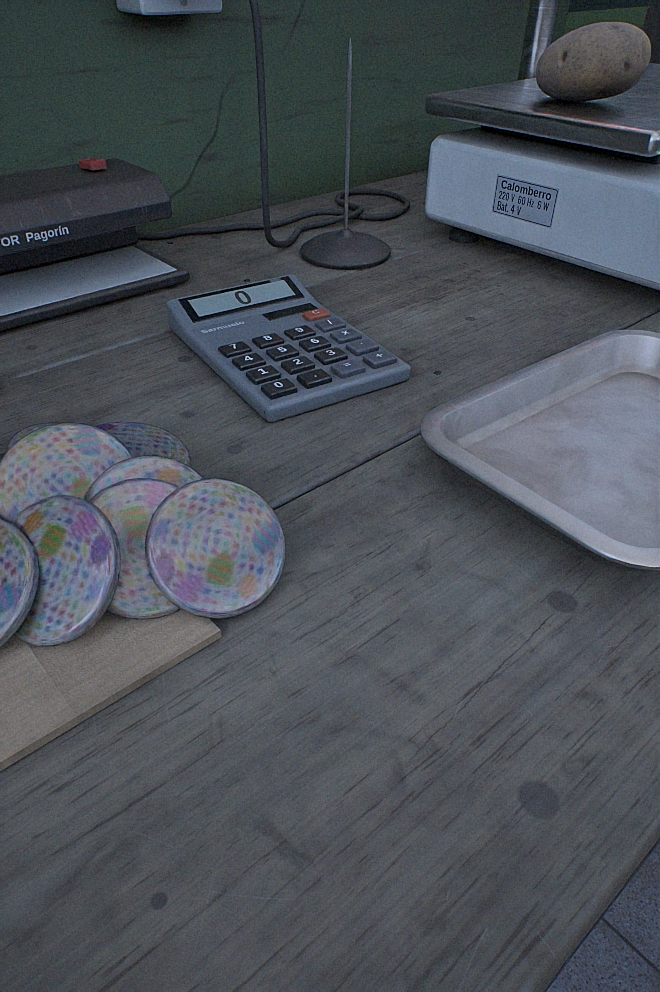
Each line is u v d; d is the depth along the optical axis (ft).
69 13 1.785
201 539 0.907
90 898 0.653
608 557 0.929
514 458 1.214
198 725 0.797
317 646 0.889
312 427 1.302
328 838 0.698
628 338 1.461
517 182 1.845
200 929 0.633
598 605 0.950
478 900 0.654
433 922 0.639
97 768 0.755
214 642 0.893
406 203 2.397
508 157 1.843
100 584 0.837
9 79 1.766
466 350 1.561
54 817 0.712
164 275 1.794
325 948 0.622
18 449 0.960
